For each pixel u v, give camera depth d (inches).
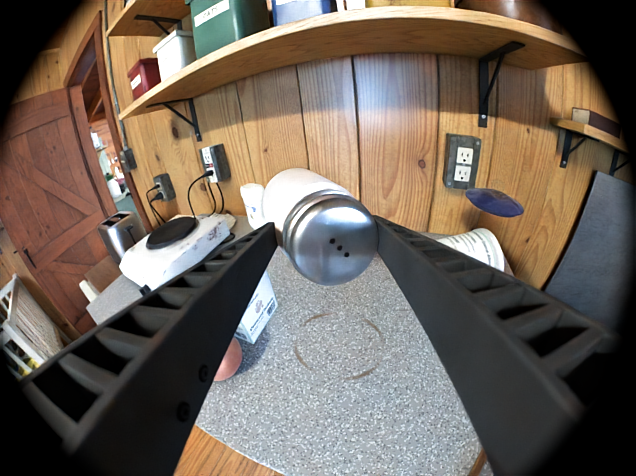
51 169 32.21
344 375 10.28
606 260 10.26
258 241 3.06
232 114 21.34
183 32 11.79
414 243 2.39
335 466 6.21
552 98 8.77
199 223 22.21
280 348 12.17
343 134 18.82
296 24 8.33
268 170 23.87
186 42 12.63
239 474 23.33
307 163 21.84
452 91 13.07
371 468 5.89
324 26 8.15
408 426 7.26
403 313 13.18
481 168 15.37
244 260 2.46
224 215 29.18
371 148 18.63
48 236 33.79
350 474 5.79
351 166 20.29
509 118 11.93
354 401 8.93
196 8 9.43
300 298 15.57
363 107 16.79
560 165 11.03
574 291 14.11
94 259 49.63
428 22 6.57
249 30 10.94
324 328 13.14
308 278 3.38
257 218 21.71
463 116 13.80
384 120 16.78
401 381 9.38
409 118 15.86
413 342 11.24
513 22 4.18
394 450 6.41
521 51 6.21
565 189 11.78
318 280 3.40
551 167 11.78
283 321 13.93
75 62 22.68
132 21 11.07
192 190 30.39
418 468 5.37
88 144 42.83
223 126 22.57
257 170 24.38
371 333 12.33
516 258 17.73
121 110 26.83
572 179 10.92
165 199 31.36
